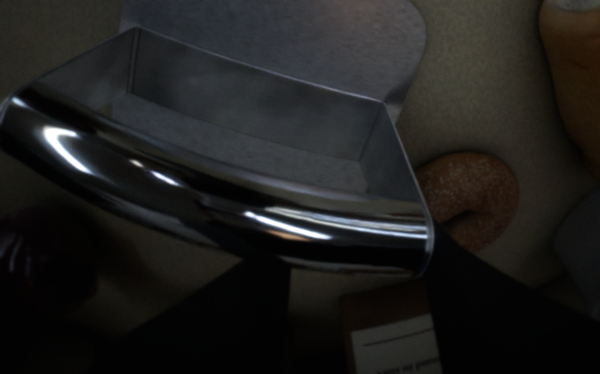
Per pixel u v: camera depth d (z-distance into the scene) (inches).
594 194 7.14
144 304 5.62
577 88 4.98
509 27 5.78
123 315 5.61
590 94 4.64
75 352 4.31
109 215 5.18
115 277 5.40
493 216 5.24
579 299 6.33
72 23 4.66
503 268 6.98
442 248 2.45
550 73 6.09
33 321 4.65
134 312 5.63
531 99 6.10
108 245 5.26
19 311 3.69
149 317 5.72
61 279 3.14
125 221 5.25
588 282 6.85
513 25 5.79
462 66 5.73
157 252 5.44
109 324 5.61
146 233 5.35
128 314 5.62
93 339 5.16
